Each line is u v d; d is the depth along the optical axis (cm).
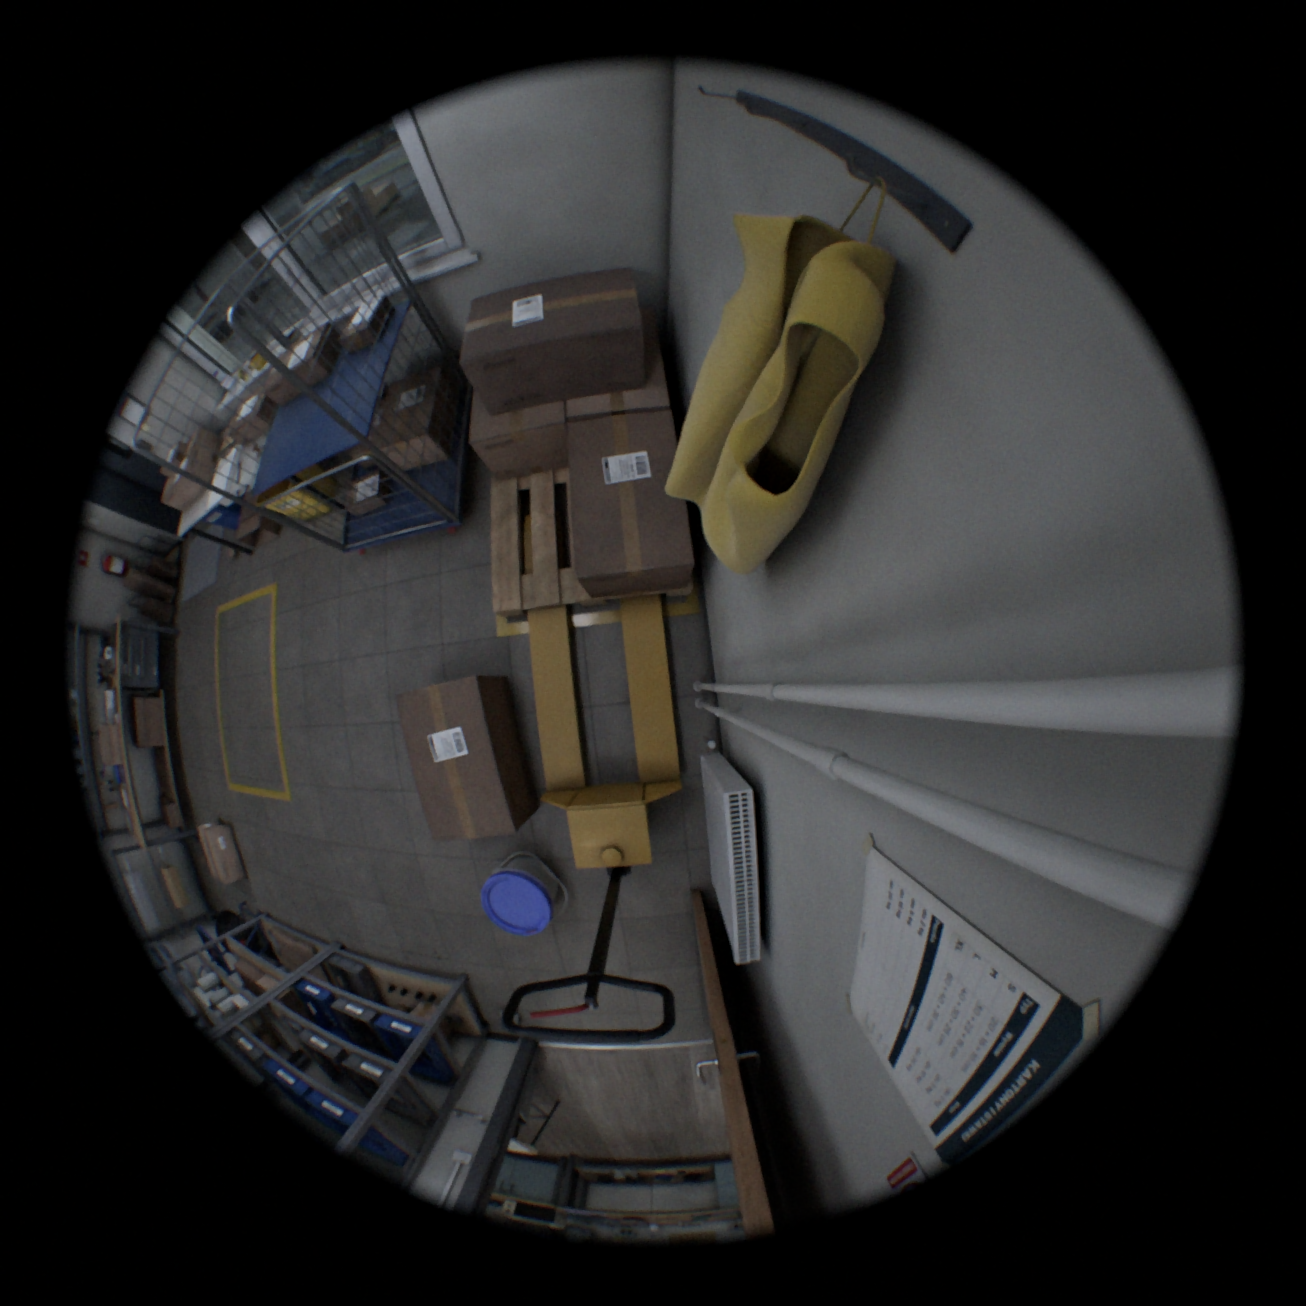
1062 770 16.2
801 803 73.3
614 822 144.2
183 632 186.9
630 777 181.2
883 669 41.5
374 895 176.1
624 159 65.2
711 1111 163.0
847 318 22.3
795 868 77.5
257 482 99.4
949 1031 19.6
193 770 179.1
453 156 43.8
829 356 32.4
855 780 34.3
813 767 66.2
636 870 178.2
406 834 179.0
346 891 175.8
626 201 87.9
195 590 188.6
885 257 18.5
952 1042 18.3
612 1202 99.0
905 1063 24.0
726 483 60.1
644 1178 135.5
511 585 172.2
